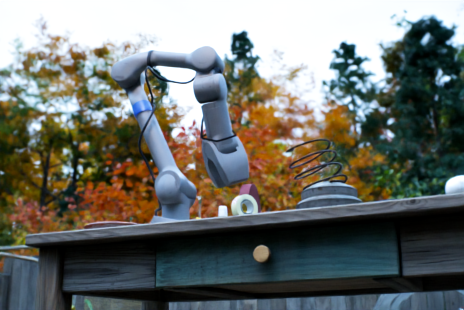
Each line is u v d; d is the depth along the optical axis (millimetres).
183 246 1200
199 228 1148
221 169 1357
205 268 1167
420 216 1038
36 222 18065
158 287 1199
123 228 1219
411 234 1035
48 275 1304
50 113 35226
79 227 18717
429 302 4860
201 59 1378
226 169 1358
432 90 17752
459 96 16394
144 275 1227
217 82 1353
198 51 1389
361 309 5066
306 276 1081
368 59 40934
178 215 1291
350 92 39059
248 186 1331
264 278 1112
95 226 1345
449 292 4819
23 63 37978
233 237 1161
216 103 1364
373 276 1035
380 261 1035
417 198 998
